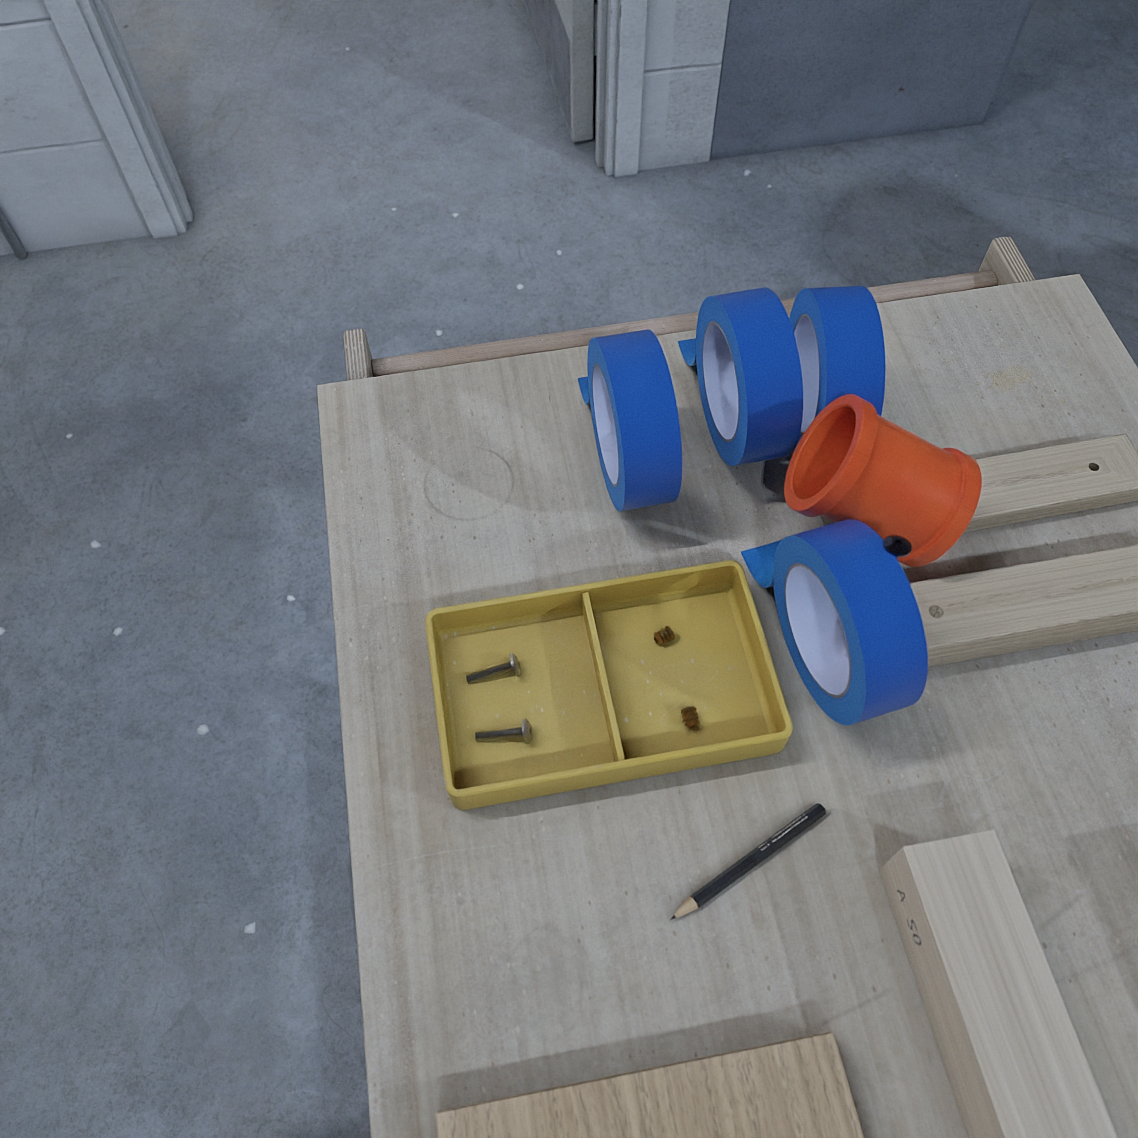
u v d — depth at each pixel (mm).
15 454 1748
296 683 1521
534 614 639
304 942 1331
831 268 1946
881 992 531
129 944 1334
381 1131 502
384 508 691
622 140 2015
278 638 1560
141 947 1331
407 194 2072
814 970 537
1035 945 495
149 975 1314
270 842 1399
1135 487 669
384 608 652
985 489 670
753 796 585
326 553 1636
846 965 538
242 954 1325
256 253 1991
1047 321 769
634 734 602
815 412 705
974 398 732
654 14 1815
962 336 763
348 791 591
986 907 504
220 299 1929
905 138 2137
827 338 618
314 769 1452
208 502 1691
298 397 1803
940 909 504
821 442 630
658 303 1906
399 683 625
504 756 596
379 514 689
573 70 1994
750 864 559
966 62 2019
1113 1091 506
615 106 1956
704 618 640
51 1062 1263
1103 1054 515
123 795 1437
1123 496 674
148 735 1482
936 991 506
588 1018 527
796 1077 492
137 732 1485
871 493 577
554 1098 489
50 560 1638
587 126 2109
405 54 2314
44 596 1604
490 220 2029
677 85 1945
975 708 611
